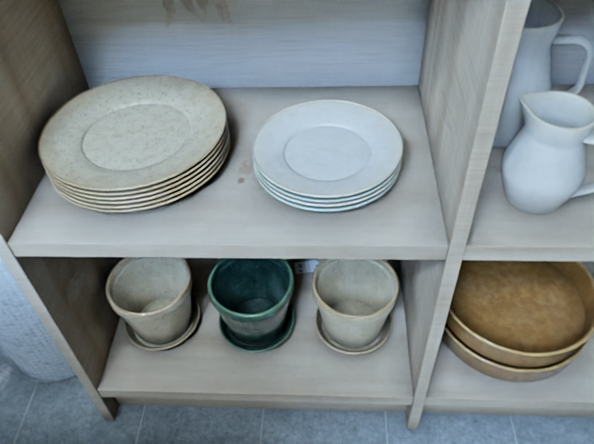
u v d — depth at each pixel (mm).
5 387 1052
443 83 661
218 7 779
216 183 717
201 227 664
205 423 986
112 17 797
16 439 982
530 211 650
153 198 666
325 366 930
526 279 968
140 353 963
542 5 667
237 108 830
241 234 653
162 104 773
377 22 783
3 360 1093
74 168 672
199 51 829
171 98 773
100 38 822
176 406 1011
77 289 846
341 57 824
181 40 818
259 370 931
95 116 755
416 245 630
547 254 628
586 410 945
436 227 647
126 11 790
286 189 644
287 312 997
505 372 872
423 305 797
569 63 813
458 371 913
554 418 964
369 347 944
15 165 678
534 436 944
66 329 811
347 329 883
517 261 996
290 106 828
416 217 660
